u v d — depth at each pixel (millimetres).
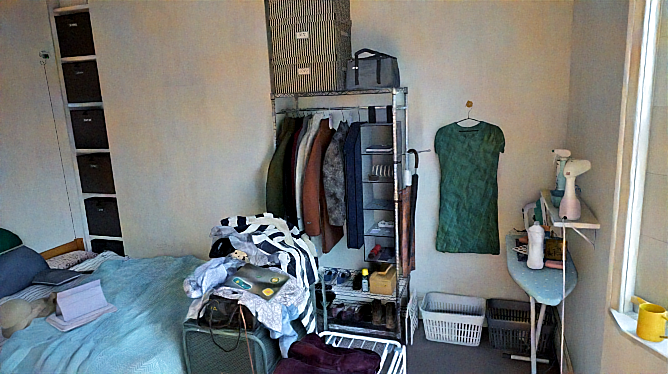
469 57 3176
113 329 2585
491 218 3269
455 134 3226
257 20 3239
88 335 2553
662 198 1627
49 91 3878
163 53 3555
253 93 3367
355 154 3032
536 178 3192
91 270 3568
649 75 1631
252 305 2223
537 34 3008
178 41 3489
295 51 3144
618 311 1810
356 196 3085
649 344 1586
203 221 3759
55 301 2876
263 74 3309
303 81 3172
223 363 2312
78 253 3867
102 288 3198
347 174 3059
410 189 3251
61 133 3994
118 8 3609
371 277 3302
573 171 2048
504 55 3100
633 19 1628
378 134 3359
